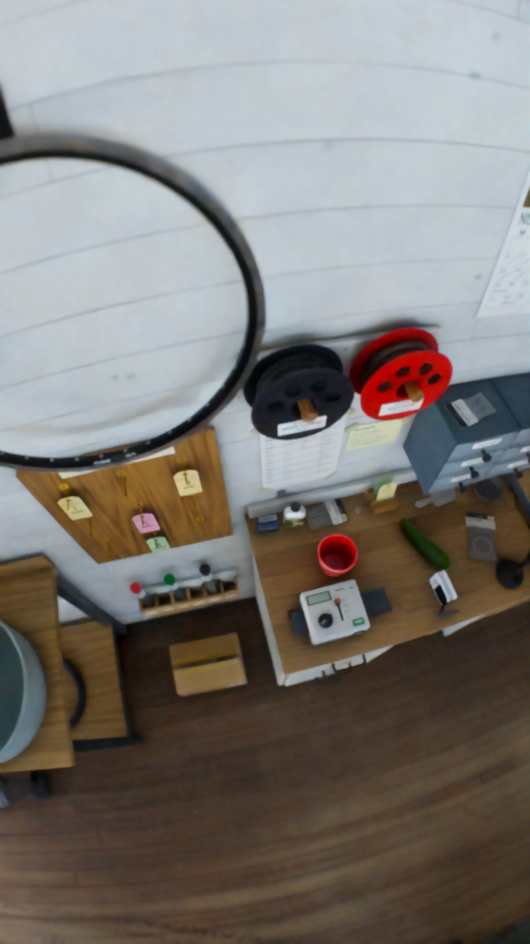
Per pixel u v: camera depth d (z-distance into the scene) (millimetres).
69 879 1476
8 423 784
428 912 1373
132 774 1737
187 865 1537
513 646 1959
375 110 447
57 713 1091
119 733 1639
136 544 1324
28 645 1138
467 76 403
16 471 913
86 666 1774
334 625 1100
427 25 340
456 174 543
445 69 396
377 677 1931
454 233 640
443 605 1156
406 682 1913
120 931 1359
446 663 1944
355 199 564
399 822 1604
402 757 1747
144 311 660
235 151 473
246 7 313
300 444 1093
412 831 1578
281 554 1290
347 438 1124
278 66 383
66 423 830
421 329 779
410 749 1762
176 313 679
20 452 864
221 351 775
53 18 273
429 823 1590
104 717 1670
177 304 665
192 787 1713
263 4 312
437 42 361
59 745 1048
